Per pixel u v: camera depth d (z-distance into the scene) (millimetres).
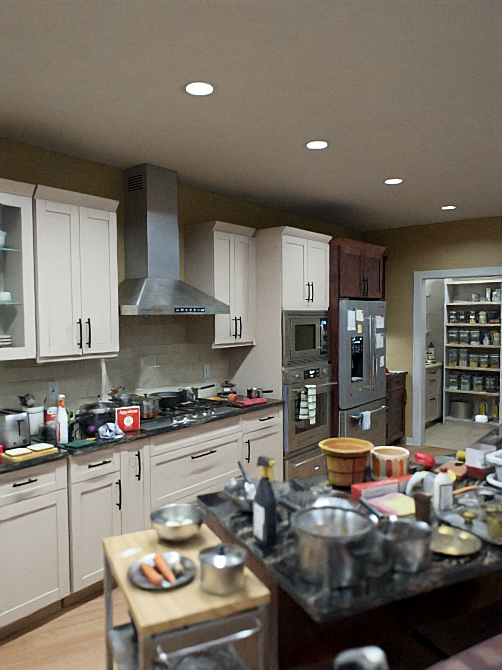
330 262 4959
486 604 1895
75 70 2267
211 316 4155
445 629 1688
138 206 3720
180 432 3483
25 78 2340
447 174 4019
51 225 3028
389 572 1462
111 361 3763
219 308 3918
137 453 3212
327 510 1586
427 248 6280
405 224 6274
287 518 1854
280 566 1502
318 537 1381
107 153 3434
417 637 1665
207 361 4556
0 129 2977
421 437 6460
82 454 2896
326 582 1383
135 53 2124
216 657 1646
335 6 1809
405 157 3572
